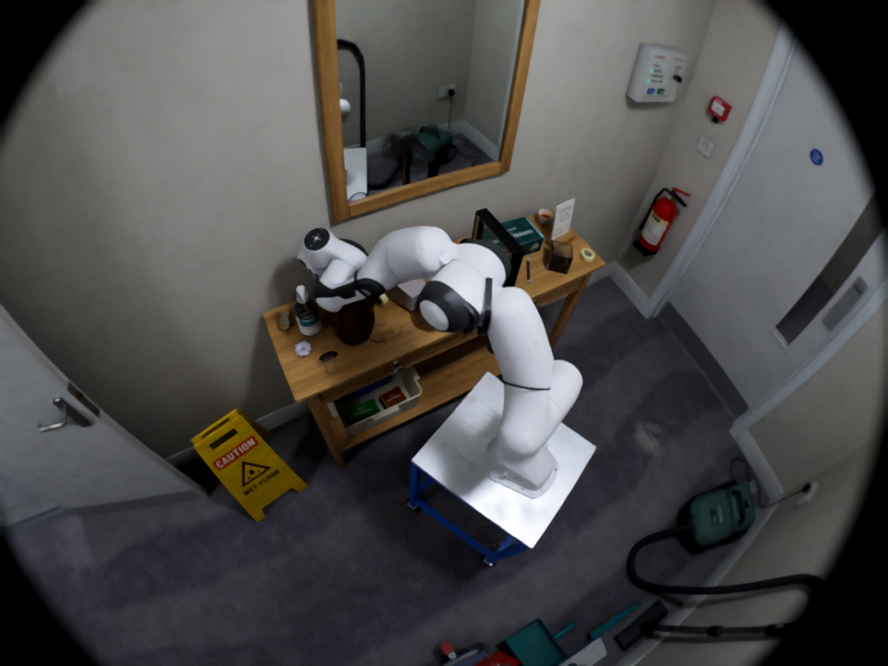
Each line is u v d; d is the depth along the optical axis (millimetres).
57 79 474
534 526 1091
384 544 1677
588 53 1131
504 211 1600
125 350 1127
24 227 640
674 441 1974
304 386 1203
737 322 1851
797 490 1497
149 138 730
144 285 1011
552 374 846
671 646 1166
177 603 1396
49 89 475
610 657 1355
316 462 1868
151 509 1636
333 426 1766
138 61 578
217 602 1438
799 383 1456
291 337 1293
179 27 576
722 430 2004
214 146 848
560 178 1603
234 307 1276
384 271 901
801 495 1346
